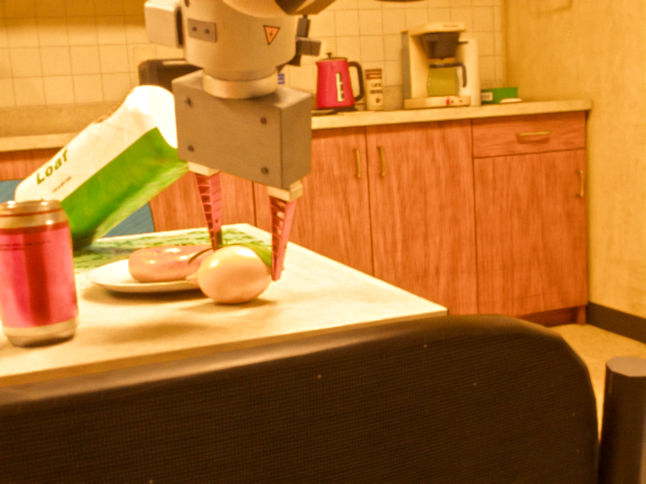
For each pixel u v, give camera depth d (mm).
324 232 2982
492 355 368
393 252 3080
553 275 3319
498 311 3258
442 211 3124
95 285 986
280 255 808
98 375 307
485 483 387
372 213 3033
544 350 385
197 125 774
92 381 302
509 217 3220
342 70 3225
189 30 699
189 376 308
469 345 360
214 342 699
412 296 821
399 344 340
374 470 353
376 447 351
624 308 3212
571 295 3359
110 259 1165
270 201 782
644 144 3006
